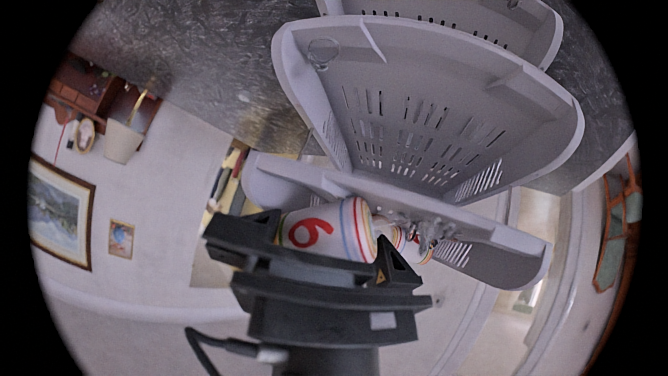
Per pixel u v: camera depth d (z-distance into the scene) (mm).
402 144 209
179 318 985
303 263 76
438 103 118
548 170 66
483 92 84
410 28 65
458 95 100
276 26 160
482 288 860
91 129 299
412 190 336
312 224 122
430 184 300
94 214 452
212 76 298
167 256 974
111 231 574
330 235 115
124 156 433
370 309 73
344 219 115
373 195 97
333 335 59
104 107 348
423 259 265
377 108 159
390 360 970
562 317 338
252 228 79
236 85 328
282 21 151
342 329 62
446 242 234
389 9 107
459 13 78
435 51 73
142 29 100
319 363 52
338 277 79
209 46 198
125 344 340
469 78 81
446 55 72
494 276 100
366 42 82
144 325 635
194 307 1162
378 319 70
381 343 61
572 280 392
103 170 494
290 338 53
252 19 147
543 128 66
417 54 82
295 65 106
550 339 335
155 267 884
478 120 111
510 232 66
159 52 189
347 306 68
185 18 120
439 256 241
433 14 93
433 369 803
